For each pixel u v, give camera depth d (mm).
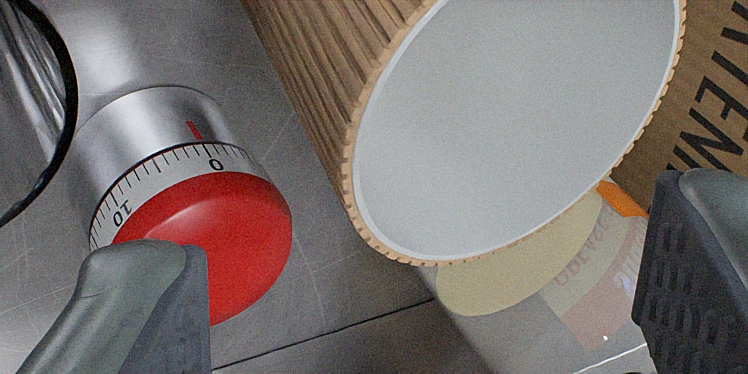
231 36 317
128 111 301
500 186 281
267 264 301
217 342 414
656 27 252
